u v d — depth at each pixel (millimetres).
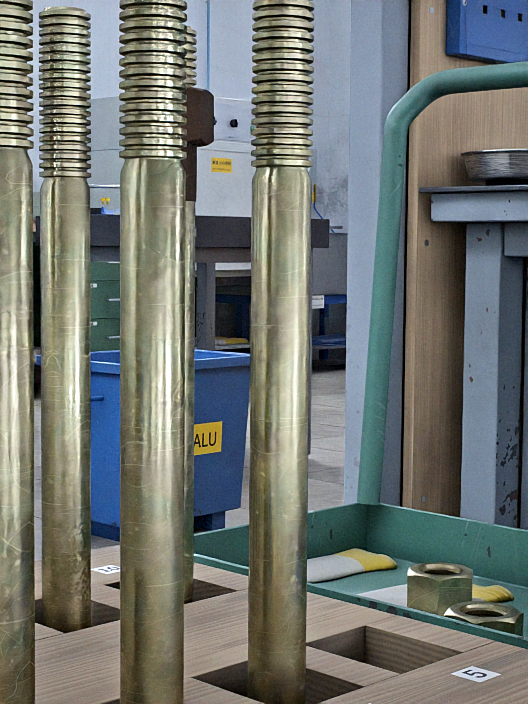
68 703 762
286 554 780
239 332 8144
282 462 775
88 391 934
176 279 704
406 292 1601
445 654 876
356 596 1020
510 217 1504
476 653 862
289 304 768
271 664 785
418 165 1580
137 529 709
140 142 692
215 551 1247
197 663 836
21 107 629
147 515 708
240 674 841
